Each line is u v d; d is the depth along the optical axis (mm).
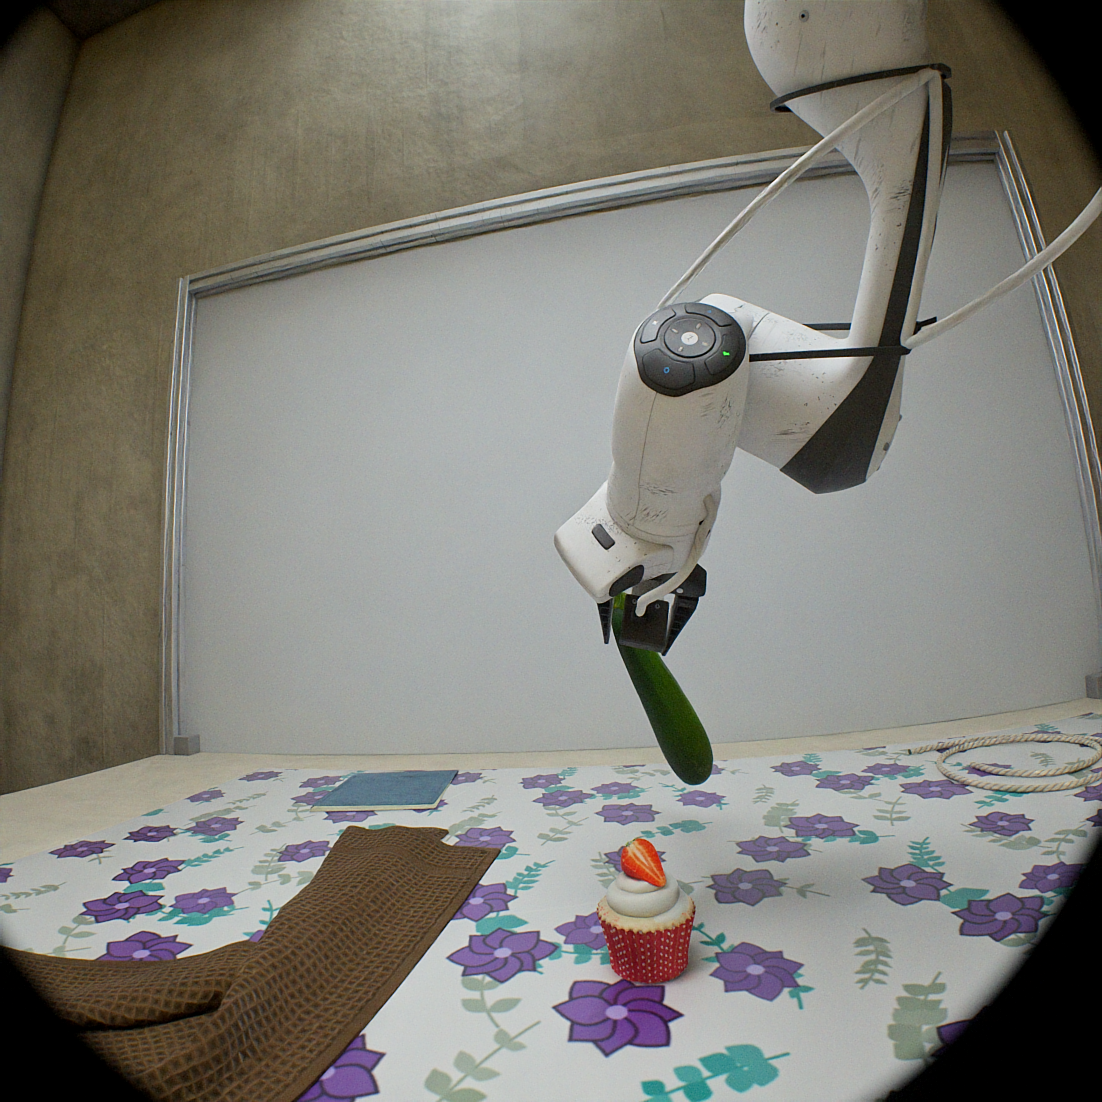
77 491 1507
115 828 688
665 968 354
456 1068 288
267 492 1235
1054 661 881
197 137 1631
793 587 995
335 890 476
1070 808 469
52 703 1422
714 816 644
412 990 364
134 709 1373
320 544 1191
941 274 1018
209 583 1232
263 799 828
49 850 592
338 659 1145
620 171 1361
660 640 451
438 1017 334
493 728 1063
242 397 1287
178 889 519
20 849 585
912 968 316
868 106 282
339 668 1142
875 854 488
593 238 1171
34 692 1439
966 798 571
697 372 339
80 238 1661
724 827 608
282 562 1203
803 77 305
